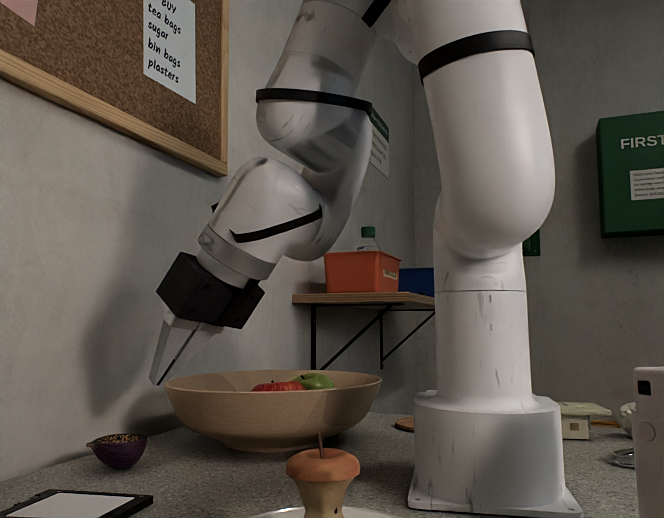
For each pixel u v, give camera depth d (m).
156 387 0.777
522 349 0.473
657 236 2.135
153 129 0.766
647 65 2.212
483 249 0.441
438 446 0.456
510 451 0.433
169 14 0.822
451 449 0.447
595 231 2.210
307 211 0.519
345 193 0.550
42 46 0.610
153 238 0.783
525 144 0.386
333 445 0.669
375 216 1.868
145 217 0.769
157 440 0.709
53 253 0.624
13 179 0.582
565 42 2.326
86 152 0.676
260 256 0.512
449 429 0.450
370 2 0.519
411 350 2.295
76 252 0.654
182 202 0.850
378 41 1.993
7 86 0.582
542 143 0.391
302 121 0.504
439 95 0.402
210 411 0.595
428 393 0.556
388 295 1.132
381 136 1.970
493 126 0.387
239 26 1.044
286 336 1.173
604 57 2.268
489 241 0.413
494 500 0.430
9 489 0.511
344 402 0.613
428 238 2.434
